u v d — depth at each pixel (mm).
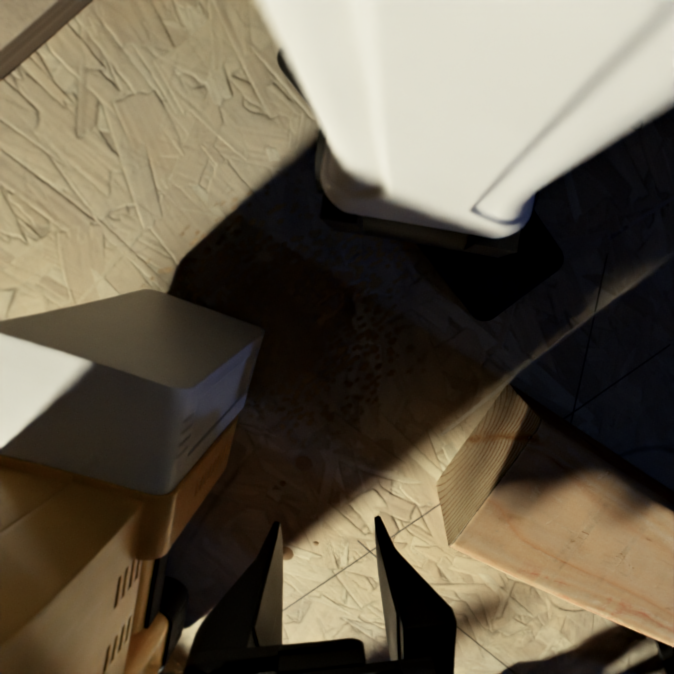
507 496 267
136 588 209
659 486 356
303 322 299
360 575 362
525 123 53
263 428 312
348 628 374
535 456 264
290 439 318
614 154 310
